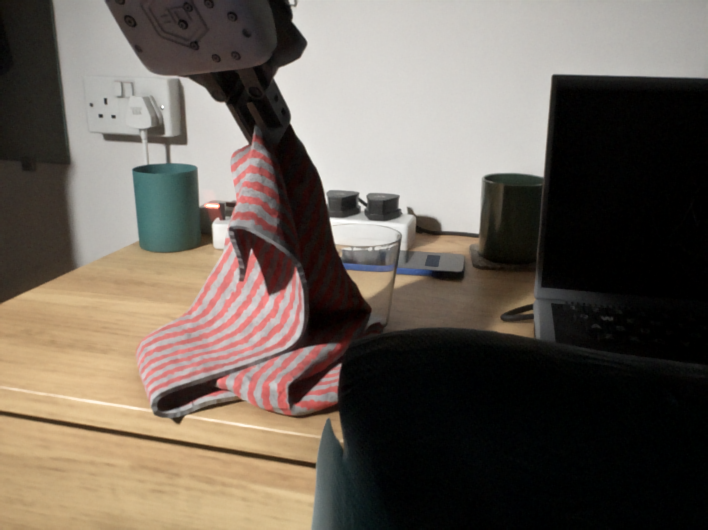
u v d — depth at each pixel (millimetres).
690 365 356
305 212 512
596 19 851
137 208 837
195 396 484
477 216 960
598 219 654
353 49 936
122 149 1070
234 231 445
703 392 338
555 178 663
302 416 473
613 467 340
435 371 348
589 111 658
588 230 656
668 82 645
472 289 733
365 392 365
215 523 513
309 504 486
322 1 928
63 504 546
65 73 1056
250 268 531
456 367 345
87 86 1015
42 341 585
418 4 899
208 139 1029
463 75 910
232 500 502
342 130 973
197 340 529
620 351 549
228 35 394
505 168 932
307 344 521
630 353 545
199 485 506
